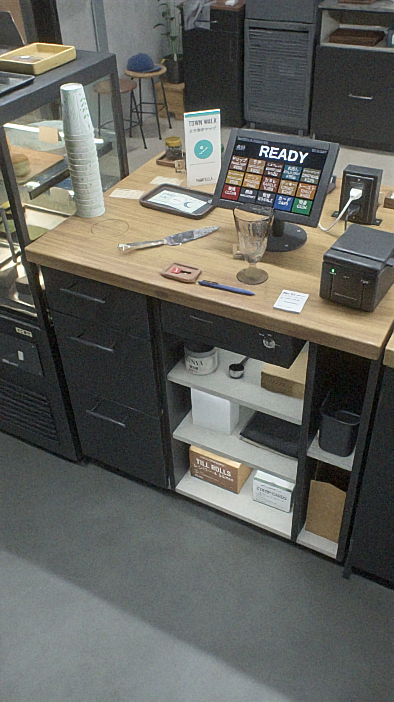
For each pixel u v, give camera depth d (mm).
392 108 4005
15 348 1910
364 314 1330
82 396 1914
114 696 1610
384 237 1346
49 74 1589
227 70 4412
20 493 2127
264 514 1904
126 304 1573
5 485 2156
